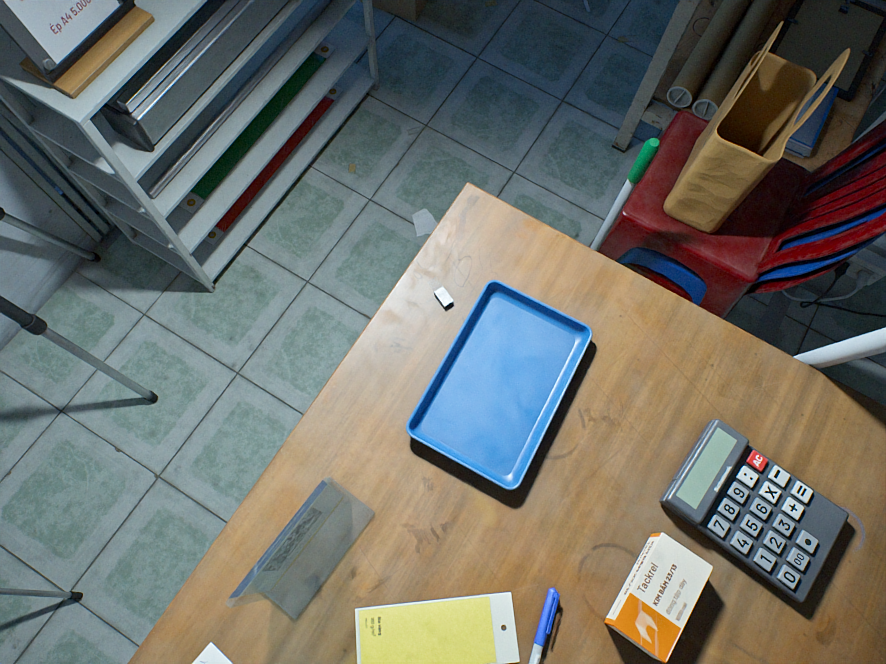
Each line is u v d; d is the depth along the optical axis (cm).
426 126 188.0
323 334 164.9
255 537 62.4
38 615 140.8
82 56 105.7
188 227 150.7
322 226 175.6
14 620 140.3
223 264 165.2
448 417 66.8
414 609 60.5
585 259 74.0
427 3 204.0
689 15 140.7
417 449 65.8
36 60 99.9
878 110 194.9
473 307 69.5
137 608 141.8
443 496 64.3
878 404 69.1
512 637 60.0
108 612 141.3
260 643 59.3
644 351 70.3
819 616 61.7
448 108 190.5
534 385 68.3
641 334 71.0
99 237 169.5
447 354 67.6
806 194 132.2
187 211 152.1
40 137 127.1
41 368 159.5
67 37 102.3
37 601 141.7
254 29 130.2
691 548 63.4
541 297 72.1
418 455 65.6
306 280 170.0
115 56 107.0
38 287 160.5
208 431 155.4
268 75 146.7
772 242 127.0
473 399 67.5
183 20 111.2
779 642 60.8
